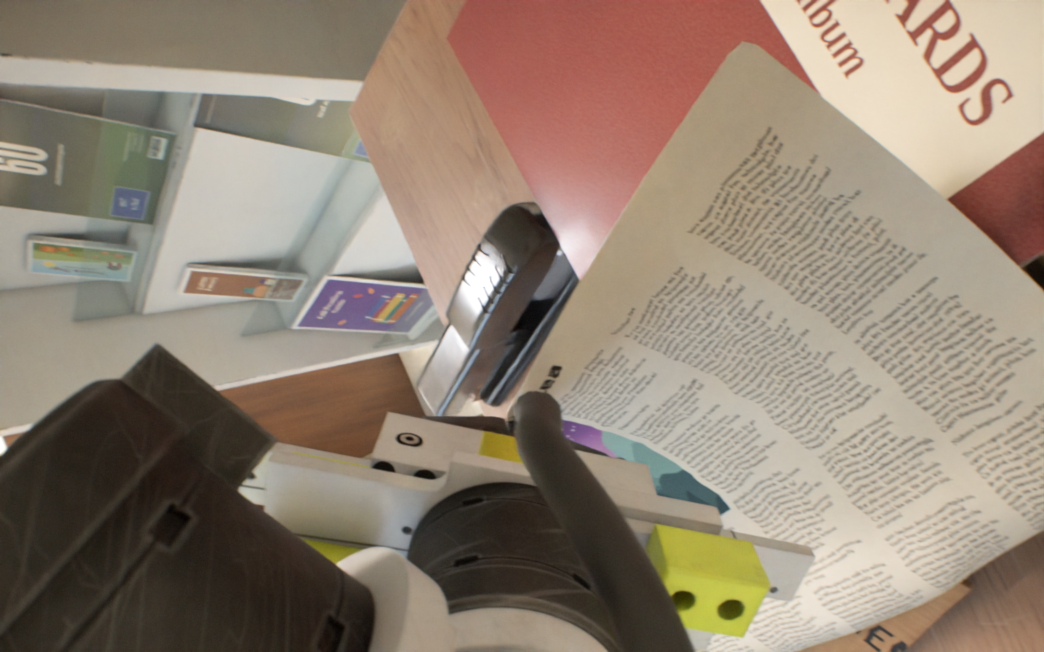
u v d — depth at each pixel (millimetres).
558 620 154
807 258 266
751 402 312
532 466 90
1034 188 238
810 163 242
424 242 571
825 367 292
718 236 258
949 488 285
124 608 79
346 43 754
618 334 279
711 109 226
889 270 263
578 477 83
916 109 257
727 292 275
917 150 260
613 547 74
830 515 321
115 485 81
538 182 396
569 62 360
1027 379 258
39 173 981
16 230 1114
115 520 82
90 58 588
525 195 478
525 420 97
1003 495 274
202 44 653
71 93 916
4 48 551
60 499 76
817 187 248
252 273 1323
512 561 167
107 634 78
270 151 1065
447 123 513
